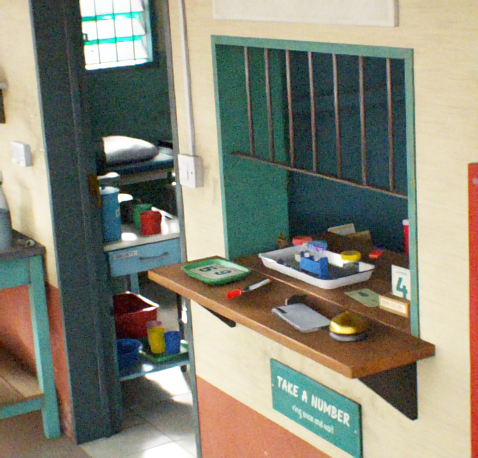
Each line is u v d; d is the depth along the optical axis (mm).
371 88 3441
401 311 2416
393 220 3576
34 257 4190
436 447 2299
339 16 2301
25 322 4609
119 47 6822
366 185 2390
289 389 2764
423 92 2136
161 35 6805
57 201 4069
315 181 3413
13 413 4278
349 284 2658
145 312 4866
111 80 6694
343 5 2282
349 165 3458
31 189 4246
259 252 2981
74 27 3980
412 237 2235
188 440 4277
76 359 4225
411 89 2156
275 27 2551
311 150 3385
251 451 3030
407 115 2181
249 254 2966
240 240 2944
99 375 4275
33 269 4196
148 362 4622
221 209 2935
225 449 3169
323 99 3330
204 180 2991
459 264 2133
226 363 3068
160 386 4829
